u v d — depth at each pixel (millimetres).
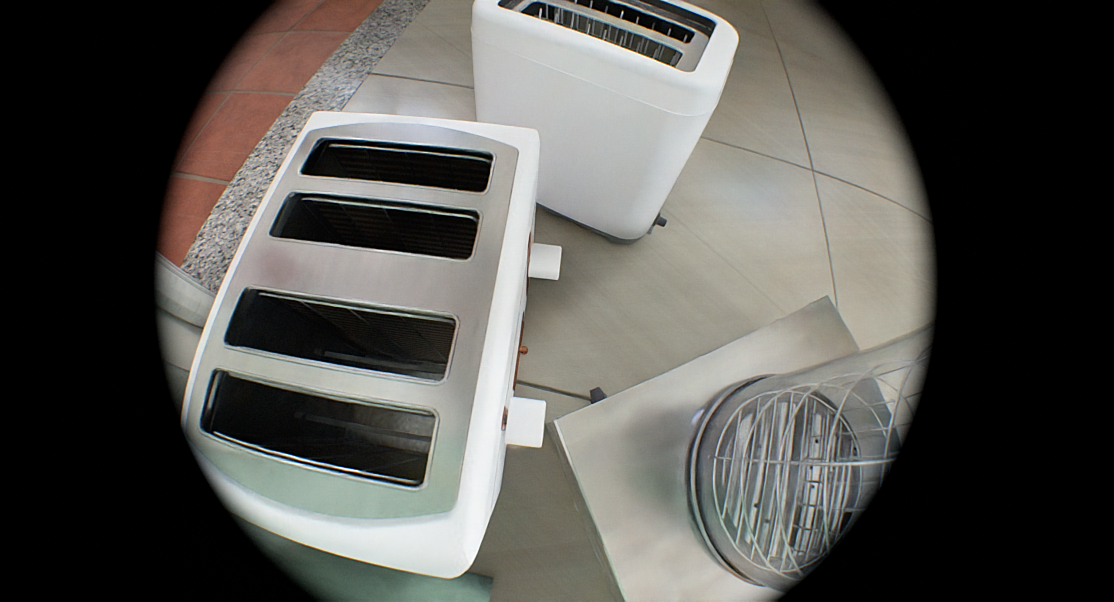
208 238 419
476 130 248
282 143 494
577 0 358
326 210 245
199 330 355
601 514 237
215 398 186
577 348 394
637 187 353
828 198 524
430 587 243
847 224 504
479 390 174
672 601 213
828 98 651
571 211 429
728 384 282
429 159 253
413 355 313
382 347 320
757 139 565
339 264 194
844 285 456
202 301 343
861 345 419
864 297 450
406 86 560
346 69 574
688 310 423
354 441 302
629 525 235
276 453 155
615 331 406
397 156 253
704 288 437
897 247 497
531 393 371
